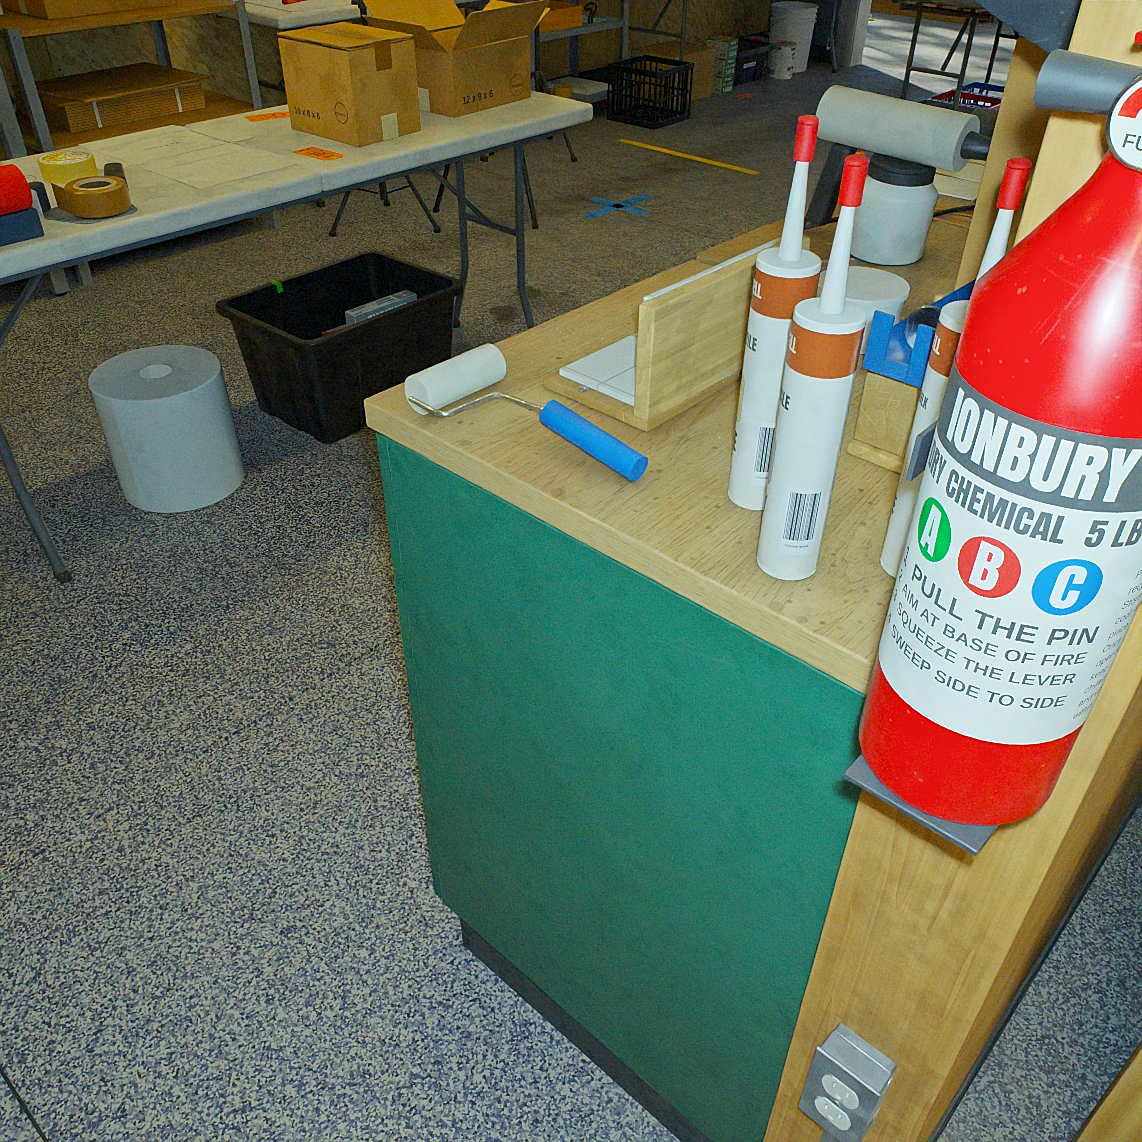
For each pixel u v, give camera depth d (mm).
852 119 1278
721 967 1042
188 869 1636
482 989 1476
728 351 1018
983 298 409
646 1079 1296
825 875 856
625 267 3772
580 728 1018
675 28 6269
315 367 2542
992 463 418
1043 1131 1326
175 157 2245
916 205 1276
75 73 3885
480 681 1117
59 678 1987
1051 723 483
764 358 781
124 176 2014
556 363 1087
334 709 1927
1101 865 1601
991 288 408
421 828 1706
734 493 867
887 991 801
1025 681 464
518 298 3527
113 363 2408
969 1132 1324
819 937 902
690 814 953
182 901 1589
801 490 735
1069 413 387
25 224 1812
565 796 1104
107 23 3289
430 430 969
